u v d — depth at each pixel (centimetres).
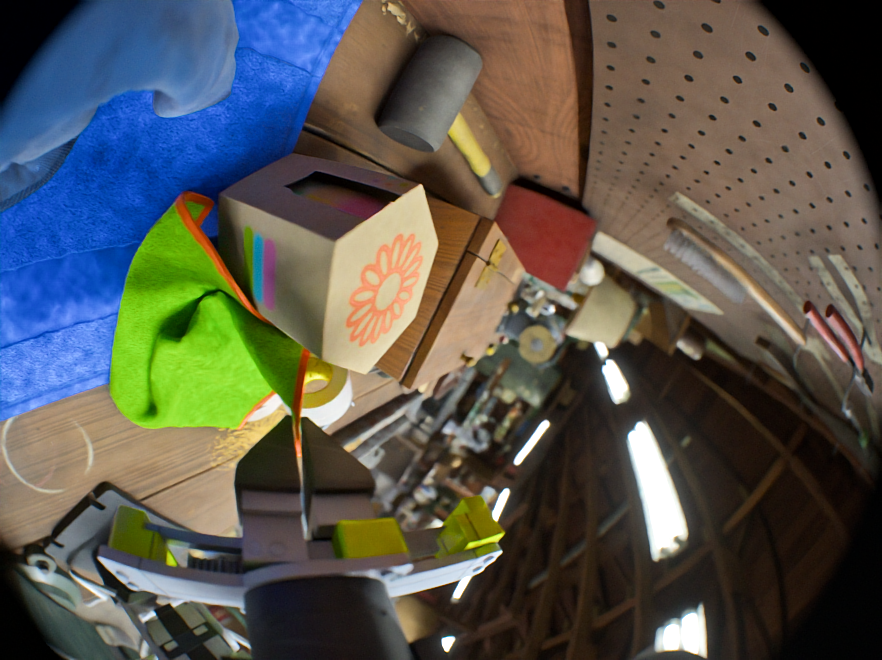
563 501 343.2
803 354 19.9
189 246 11.5
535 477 563.5
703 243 20.3
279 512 8.7
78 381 9.4
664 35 5.3
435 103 17.4
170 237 10.8
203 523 25.5
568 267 49.8
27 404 5.6
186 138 9.8
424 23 15.2
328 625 5.3
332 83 14.9
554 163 37.7
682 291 55.9
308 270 11.7
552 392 633.7
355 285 13.0
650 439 153.2
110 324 10.7
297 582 6.3
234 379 20.4
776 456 127.9
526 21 11.3
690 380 318.7
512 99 24.5
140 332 12.4
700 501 108.2
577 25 9.4
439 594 560.3
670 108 10.8
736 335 50.6
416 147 22.2
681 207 22.9
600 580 281.0
